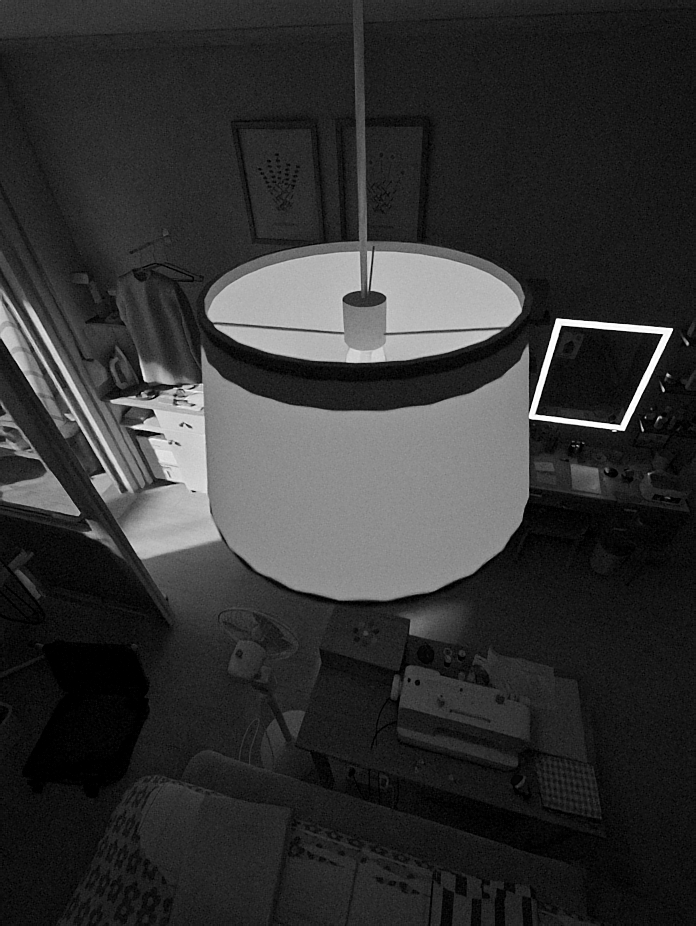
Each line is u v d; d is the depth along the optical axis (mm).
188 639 2482
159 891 1285
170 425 2879
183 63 1841
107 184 2263
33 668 2371
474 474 313
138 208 2307
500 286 390
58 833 1845
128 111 2013
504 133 1731
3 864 1774
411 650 1682
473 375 274
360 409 265
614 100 1592
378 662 1502
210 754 1614
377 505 299
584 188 1783
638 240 1853
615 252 1903
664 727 2114
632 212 1795
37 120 2140
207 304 337
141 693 2163
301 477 296
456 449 295
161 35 1771
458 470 304
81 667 2173
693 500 2414
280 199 2092
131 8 1214
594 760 1403
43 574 2551
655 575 2757
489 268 390
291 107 1848
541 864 1372
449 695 1294
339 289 484
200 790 1438
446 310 474
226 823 1282
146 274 2291
